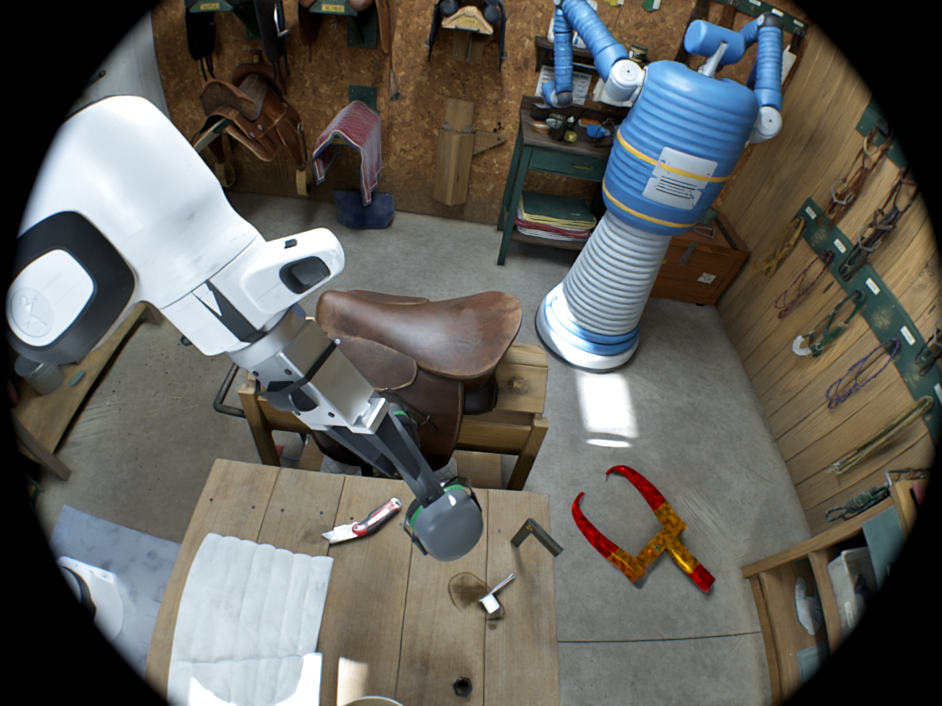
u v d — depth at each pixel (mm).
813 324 1952
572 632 1412
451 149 2490
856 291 1622
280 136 2188
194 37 1762
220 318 257
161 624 633
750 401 2284
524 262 2816
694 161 1394
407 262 2631
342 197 2645
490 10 1652
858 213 1704
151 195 213
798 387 2007
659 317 2648
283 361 297
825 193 1912
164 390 1786
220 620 656
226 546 736
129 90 1992
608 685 1305
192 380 1846
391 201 2718
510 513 882
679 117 1321
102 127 189
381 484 882
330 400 325
